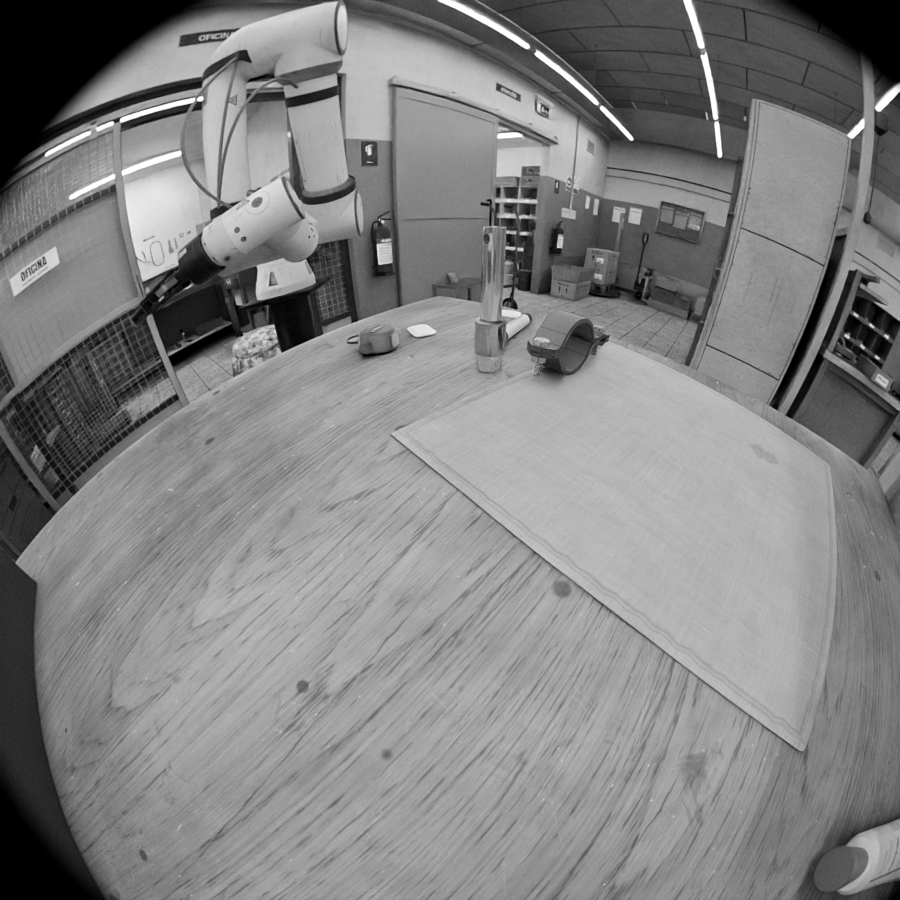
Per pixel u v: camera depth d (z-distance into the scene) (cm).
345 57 63.9
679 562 16.2
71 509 15.4
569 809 8.3
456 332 39.1
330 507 18.3
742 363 117.5
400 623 13.8
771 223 70.4
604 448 22.9
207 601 13.0
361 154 132.5
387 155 146.1
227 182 23.9
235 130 17.9
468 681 12.1
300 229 33.9
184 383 227.4
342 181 40.1
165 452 21.7
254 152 151.3
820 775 6.5
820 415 102.9
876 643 10.6
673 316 411.7
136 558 13.8
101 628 9.7
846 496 21.1
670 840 6.7
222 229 24.3
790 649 11.9
